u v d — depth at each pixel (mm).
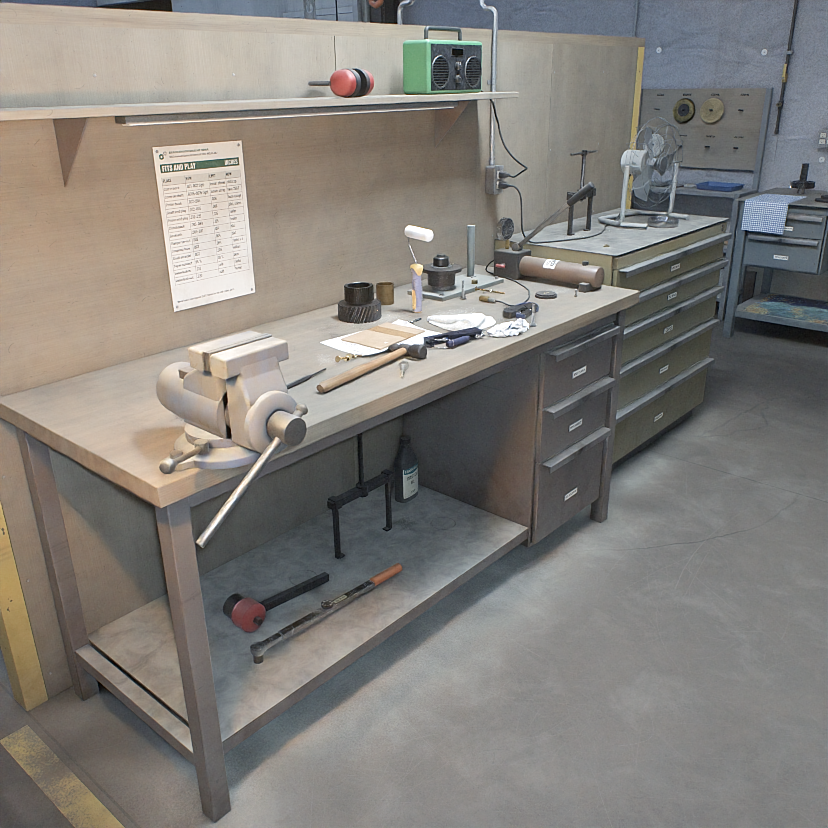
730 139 5521
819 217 4663
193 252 2215
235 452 1556
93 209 1977
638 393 3398
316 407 1831
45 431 1753
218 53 2152
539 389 2540
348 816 1880
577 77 3453
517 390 2581
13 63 1782
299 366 2096
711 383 4483
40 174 1862
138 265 2105
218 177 2216
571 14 6050
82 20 1870
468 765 2014
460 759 2032
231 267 2322
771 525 3064
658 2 5612
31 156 1838
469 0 6582
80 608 2159
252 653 2092
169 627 2254
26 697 2198
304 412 1483
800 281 5539
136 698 2004
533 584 2730
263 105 2058
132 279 2102
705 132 5616
